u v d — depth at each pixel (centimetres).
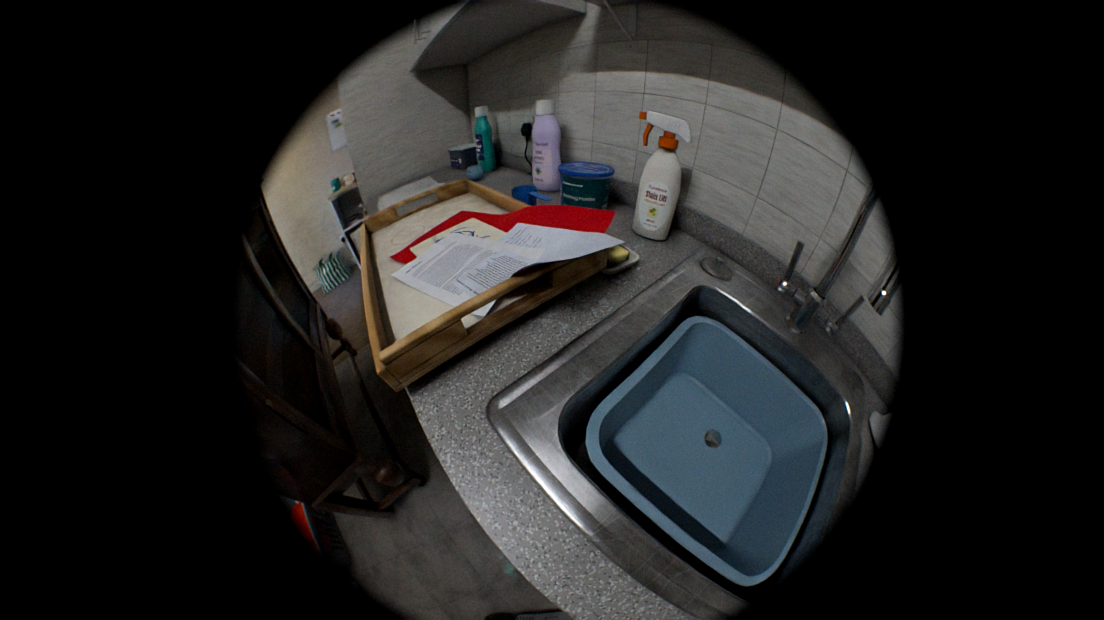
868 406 18.0
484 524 15.3
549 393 23.9
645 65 30.2
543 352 27.5
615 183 56.5
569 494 17.4
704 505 28.3
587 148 57.0
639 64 30.8
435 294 29.4
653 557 13.2
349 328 141.5
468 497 16.8
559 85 48.1
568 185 46.9
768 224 33.6
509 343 28.2
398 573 48.7
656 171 35.7
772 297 35.6
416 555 58.6
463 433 20.8
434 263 34.0
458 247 36.9
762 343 32.8
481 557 64.6
